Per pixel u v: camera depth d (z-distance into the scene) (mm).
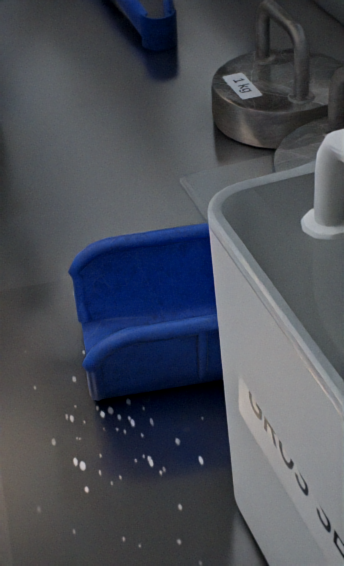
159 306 473
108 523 388
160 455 413
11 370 457
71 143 607
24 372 456
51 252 524
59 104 644
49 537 385
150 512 391
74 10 754
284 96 586
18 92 660
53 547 381
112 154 595
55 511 394
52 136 614
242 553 375
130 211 549
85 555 378
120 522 389
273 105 579
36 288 502
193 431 423
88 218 546
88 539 383
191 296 474
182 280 470
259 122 580
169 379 431
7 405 440
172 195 558
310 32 704
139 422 428
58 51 703
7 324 482
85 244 528
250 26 716
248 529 383
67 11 753
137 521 388
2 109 644
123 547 380
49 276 509
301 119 577
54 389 446
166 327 409
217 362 428
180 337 412
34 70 683
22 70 684
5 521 392
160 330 408
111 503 396
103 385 424
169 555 376
